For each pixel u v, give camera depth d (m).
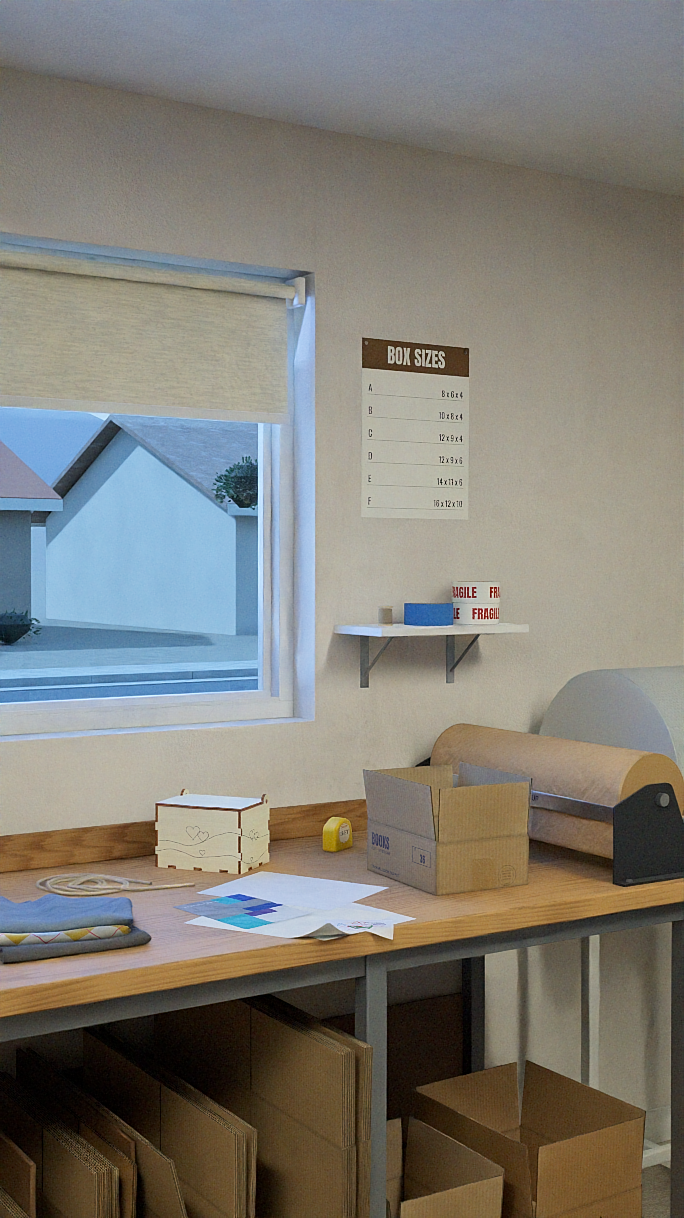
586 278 3.597
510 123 3.138
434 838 2.616
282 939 2.315
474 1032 3.380
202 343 3.100
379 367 3.273
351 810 3.233
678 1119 2.824
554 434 3.557
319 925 2.398
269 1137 2.547
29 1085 2.739
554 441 3.557
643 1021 3.770
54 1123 2.523
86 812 2.929
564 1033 3.627
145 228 2.963
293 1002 3.202
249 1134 2.368
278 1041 2.514
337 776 3.247
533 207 3.501
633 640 3.716
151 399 3.041
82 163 2.887
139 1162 2.392
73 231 2.881
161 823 2.857
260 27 2.583
